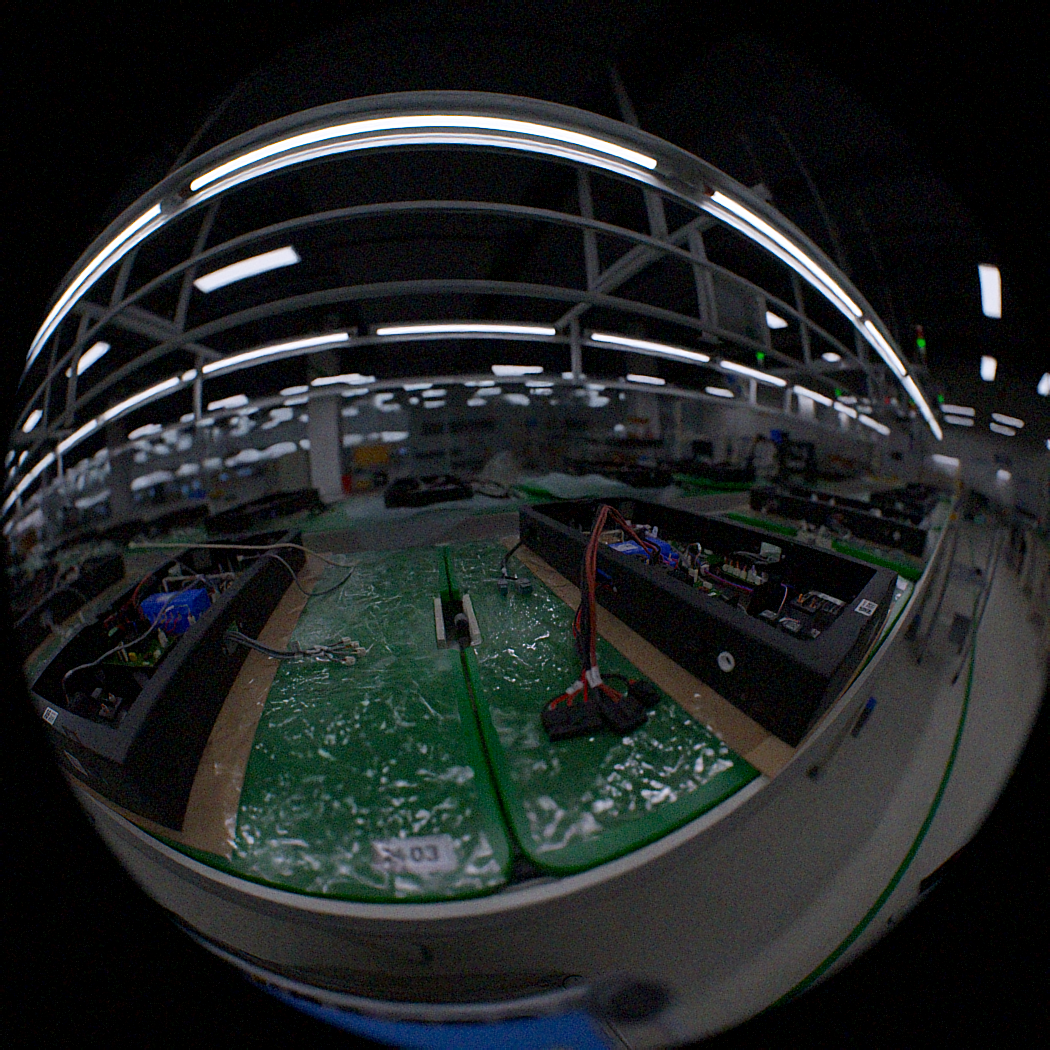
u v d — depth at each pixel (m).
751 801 0.209
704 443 11.780
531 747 0.302
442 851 0.176
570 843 0.189
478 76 0.557
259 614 0.474
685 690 0.363
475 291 0.673
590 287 1.577
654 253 1.042
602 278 1.445
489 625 0.557
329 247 2.077
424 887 0.139
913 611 0.473
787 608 0.511
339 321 7.457
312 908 0.085
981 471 3.335
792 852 0.443
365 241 2.187
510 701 0.375
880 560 0.675
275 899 0.075
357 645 0.456
